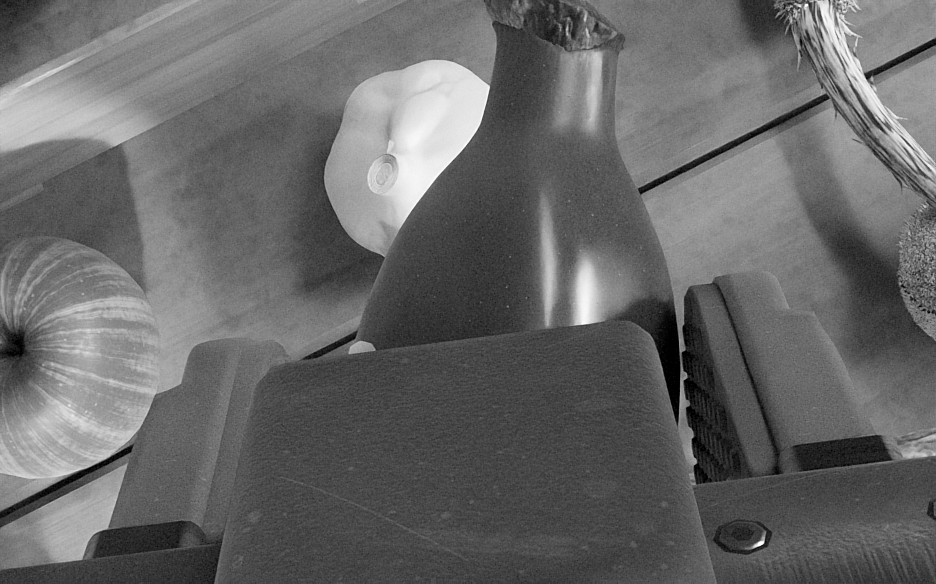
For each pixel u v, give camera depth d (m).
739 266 0.443
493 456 0.107
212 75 0.444
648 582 0.093
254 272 0.462
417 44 0.464
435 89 0.419
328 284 0.458
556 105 0.194
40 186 0.471
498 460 0.106
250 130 0.467
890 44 0.445
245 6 0.411
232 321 0.461
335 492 0.105
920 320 0.412
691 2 0.454
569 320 0.184
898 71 0.444
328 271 0.459
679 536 0.097
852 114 0.417
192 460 0.164
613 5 0.457
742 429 0.158
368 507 0.103
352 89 0.465
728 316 0.178
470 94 0.422
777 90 0.447
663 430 0.108
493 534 0.099
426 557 0.098
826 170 0.443
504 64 0.198
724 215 0.445
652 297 0.192
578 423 0.109
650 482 0.102
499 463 0.106
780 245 0.442
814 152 0.444
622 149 0.451
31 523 0.462
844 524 0.130
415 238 0.193
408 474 0.106
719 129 0.448
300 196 0.463
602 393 0.112
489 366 0.117
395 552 0.099
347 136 0.424
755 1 0.452
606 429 0.108
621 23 0.456
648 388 0.112
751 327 0.174
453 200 0.192
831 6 0.431
